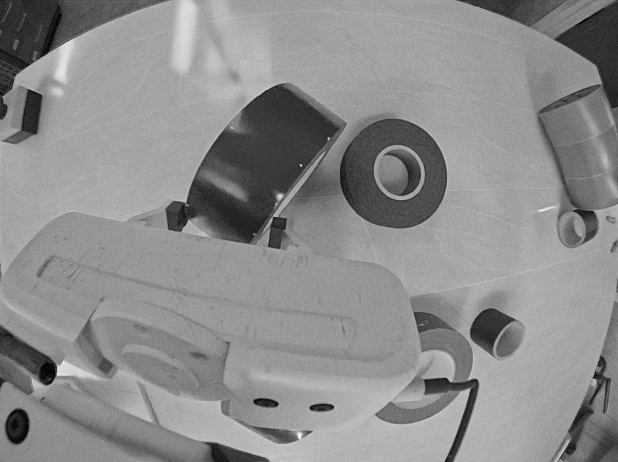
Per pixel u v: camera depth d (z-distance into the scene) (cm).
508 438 30.4
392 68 25.6
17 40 65.2
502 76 26.1
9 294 6.0
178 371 7.3
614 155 16.3
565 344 29.5
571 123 19.6
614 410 27.5
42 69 23.0
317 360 6.8
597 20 29.6
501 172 26.8
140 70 24.3
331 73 25.4
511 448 30.9
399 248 26.8
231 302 9.4
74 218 11.0
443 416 28.8
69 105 24.0
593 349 30.6
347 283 11.3
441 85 25.9
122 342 7.1
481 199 26.9
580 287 28.9
